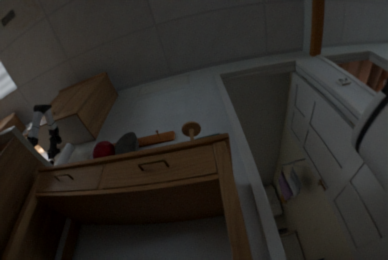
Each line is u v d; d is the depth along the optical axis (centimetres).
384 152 27.6
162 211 64.3
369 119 32.3
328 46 187.3
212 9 161.4
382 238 67.8
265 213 69.5
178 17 164.8
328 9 155.9
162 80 205.7
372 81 242.5
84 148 138.1
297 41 184.9
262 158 330.1
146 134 134.4
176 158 59.1
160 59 193.9
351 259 109.0
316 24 149.7
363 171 94.7
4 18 125.8
